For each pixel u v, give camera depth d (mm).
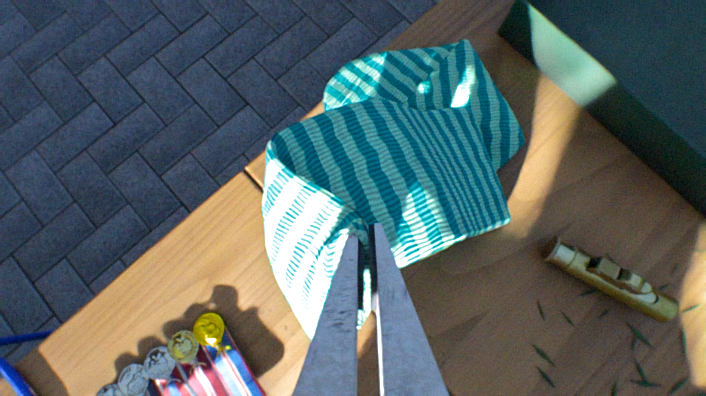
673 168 225
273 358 215
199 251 228
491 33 260
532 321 219
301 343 217
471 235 167
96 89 1129
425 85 241
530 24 232
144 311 221
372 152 155
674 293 223
